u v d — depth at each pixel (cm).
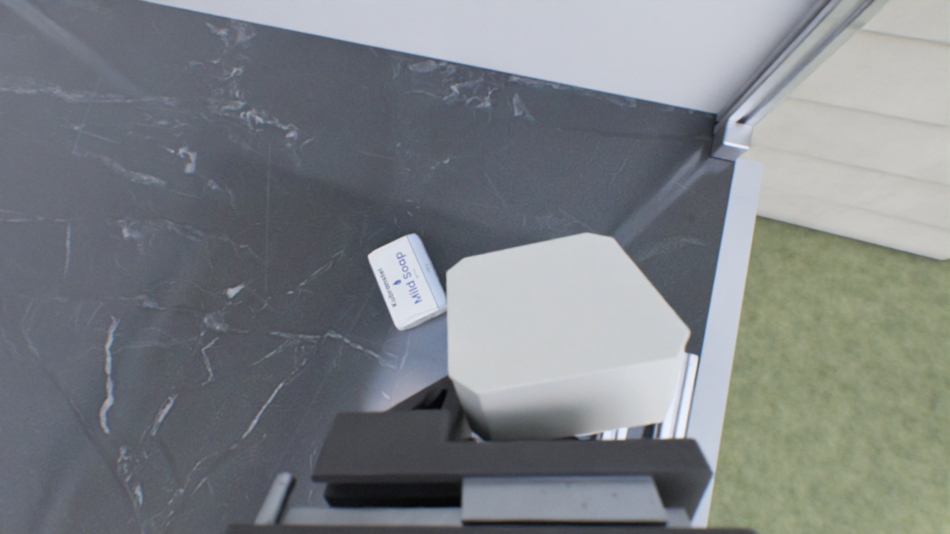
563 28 38.6
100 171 49.6
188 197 46.9
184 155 48.8
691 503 7.8
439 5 40.9
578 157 42.7
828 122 74.6
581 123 43.9
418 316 36.3
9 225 48.7
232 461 37.6
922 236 96.4
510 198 42.2
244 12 52.7
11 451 40.3
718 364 35.6
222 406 39.2
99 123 51.9
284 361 39.8
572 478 7.5
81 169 50.0
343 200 44.5
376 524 7.8
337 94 48.9
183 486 37.4
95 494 38.1
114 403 40.6
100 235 46.8
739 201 39.7
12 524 38.2
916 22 54.1
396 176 44.6
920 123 68.8
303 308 41.3
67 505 38.1
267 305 41.8
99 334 43.0
